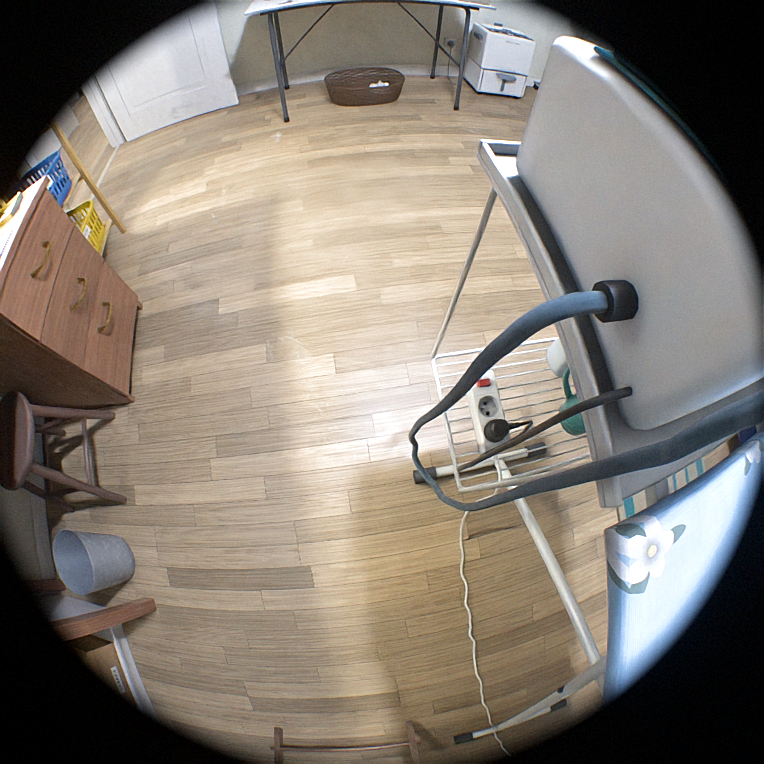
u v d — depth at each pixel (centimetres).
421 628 88.9
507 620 88.4
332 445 107.6
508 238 132.9
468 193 141.0
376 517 100.7
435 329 119.6
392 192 140.4
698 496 16.5
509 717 73.7
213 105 167.8
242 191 142.6
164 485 102.5
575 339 21.7
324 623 89.6
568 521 98.3
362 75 167.0
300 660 84.8
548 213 23.8
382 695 80.3
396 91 159.8
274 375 114.6
